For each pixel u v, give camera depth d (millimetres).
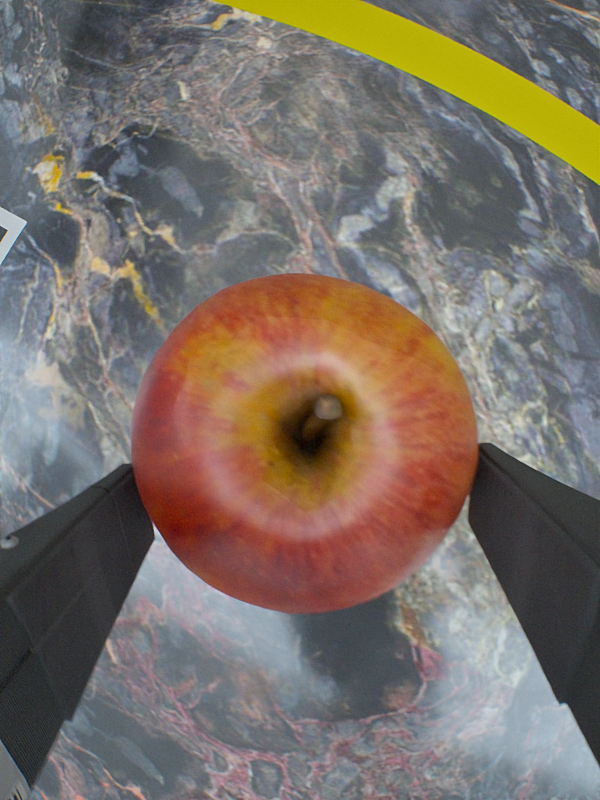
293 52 145
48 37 145
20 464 134
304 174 142
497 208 142
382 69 145
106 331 137
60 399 136
